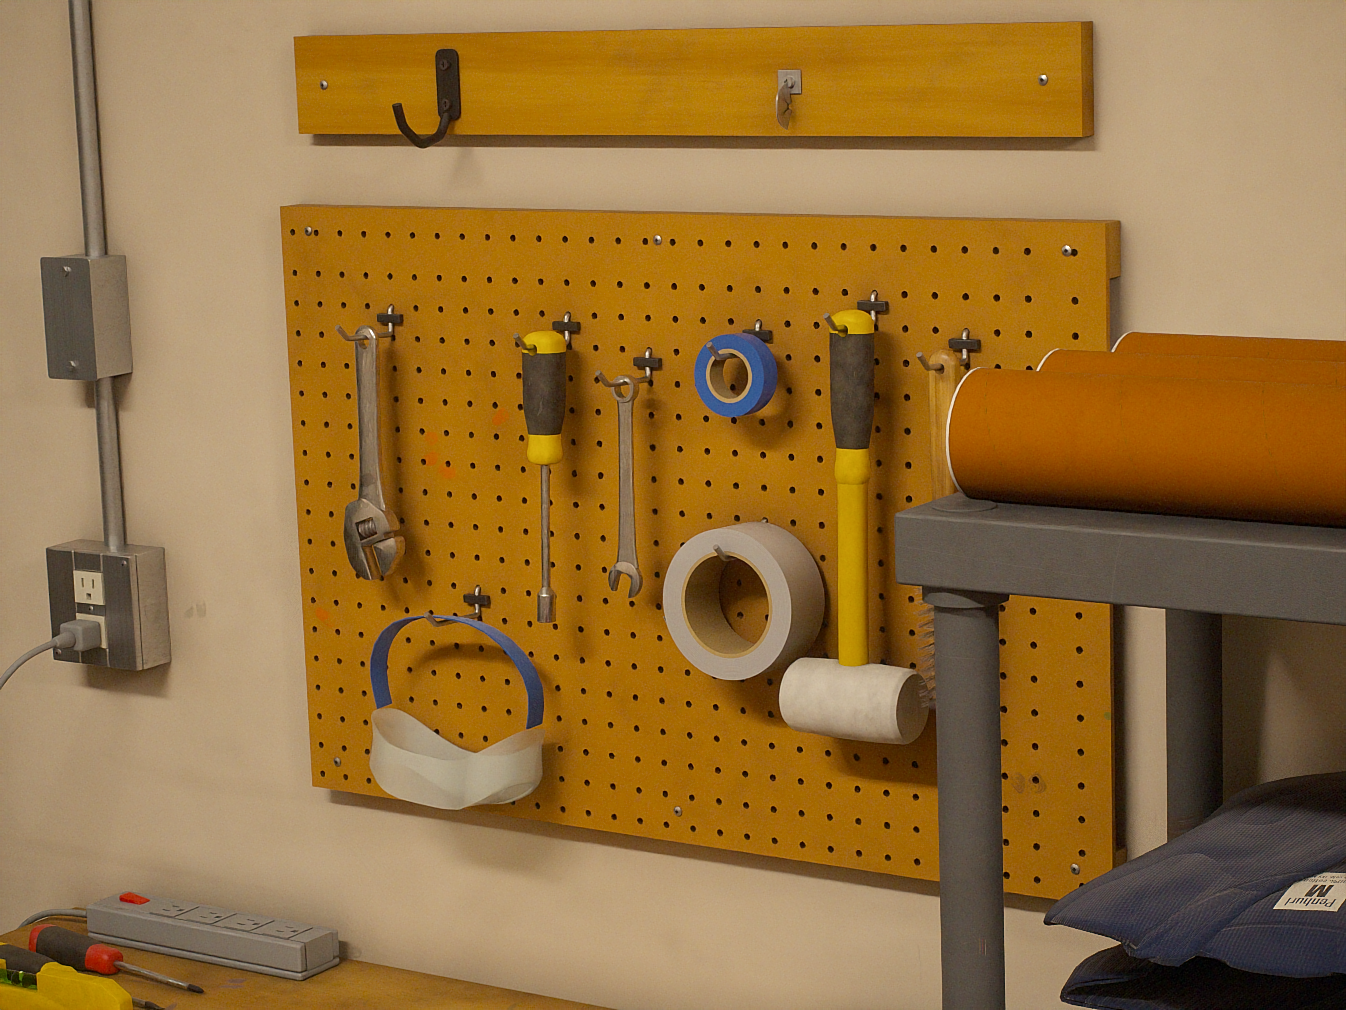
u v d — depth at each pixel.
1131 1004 1.958
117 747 2.875
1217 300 2.202
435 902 2.693
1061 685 2.292
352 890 2.744
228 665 2.782
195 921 2.769
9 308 2.860
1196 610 1.805
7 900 2.990
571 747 2.552
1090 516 1.869
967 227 2.274
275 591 2.737
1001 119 2.251
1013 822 2.334
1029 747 2.316
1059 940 2.357
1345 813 2.007
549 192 2.505
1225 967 2.021
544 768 2.571
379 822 2.714
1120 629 2.286
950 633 1.912
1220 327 2.204
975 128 2.264
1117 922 1.898
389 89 2.554
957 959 1.947
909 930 2.430
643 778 2.517
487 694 2.592
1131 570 1.823
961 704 1.917
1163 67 2.196
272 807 2.780
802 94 2.339
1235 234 2.187
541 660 2.555
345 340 2.537
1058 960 2.360
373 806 2.714
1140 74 2.207
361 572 2.583
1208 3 2.170
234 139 2.679
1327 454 1.774
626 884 2.575
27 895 2.974
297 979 2.699
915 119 2.290
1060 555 1.847
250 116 2.665
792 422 2.414
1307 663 2.209
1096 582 1.837
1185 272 2.212
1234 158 2.178
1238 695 2.243
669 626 2.405
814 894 2.474
